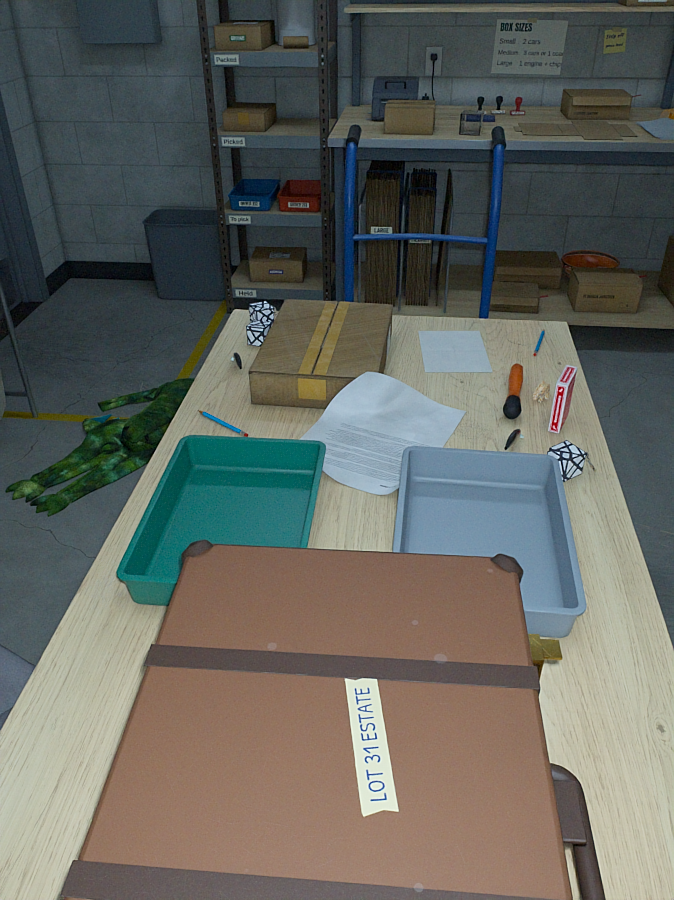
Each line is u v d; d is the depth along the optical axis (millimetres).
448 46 3285
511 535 1010
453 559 759
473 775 563
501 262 3509
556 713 781
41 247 3812
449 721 602
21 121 3555
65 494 2486
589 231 3662
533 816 536
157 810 544
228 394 1340
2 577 2187
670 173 3469
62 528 2366
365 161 3603
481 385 1355
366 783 558
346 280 1907
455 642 670
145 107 3582
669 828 679
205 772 568
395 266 3254
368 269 3277
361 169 3626
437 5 3055
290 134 3217
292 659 655
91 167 3777
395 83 3090
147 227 3646
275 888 497
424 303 3361
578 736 758
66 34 3441
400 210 3224
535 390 1337
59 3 3372
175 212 3828
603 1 3069
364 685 632
